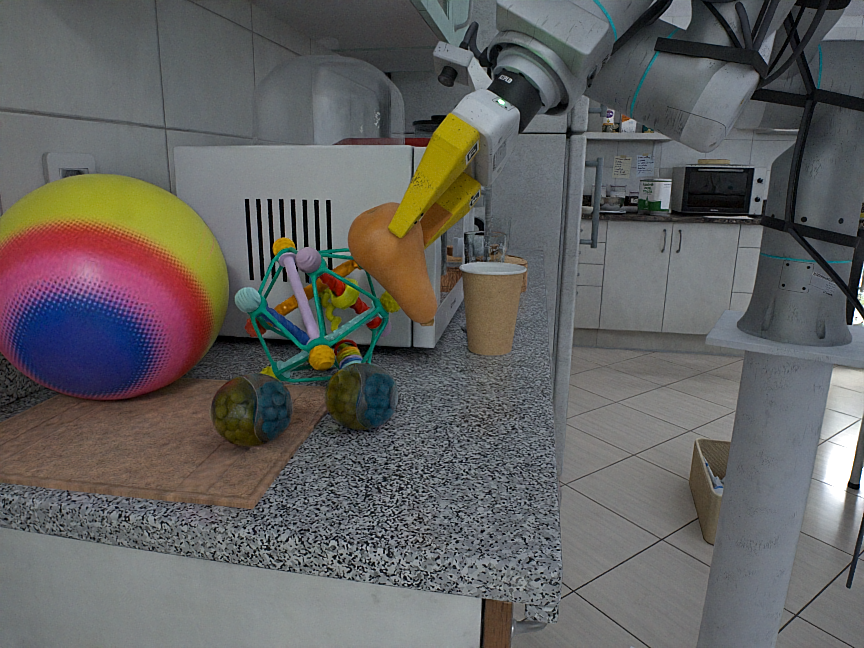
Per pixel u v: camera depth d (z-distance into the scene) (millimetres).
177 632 429
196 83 923
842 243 795
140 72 790
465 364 739
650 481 2206
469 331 784
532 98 520
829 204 786
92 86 705
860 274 3422
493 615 377
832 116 770
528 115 525
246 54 1075
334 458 491
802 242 793
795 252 818
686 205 3714
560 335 2019
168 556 412
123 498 425
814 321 821
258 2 1072
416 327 753
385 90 2048
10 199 602
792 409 861
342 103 1614
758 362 884
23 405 590
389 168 710
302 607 401
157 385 571
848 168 772
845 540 1834
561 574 356
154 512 408
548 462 488
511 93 513
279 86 1220
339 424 558
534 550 373
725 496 972
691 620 1503
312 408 585
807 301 821
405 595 383
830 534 1867
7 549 441
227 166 746
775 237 841
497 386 663
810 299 819
